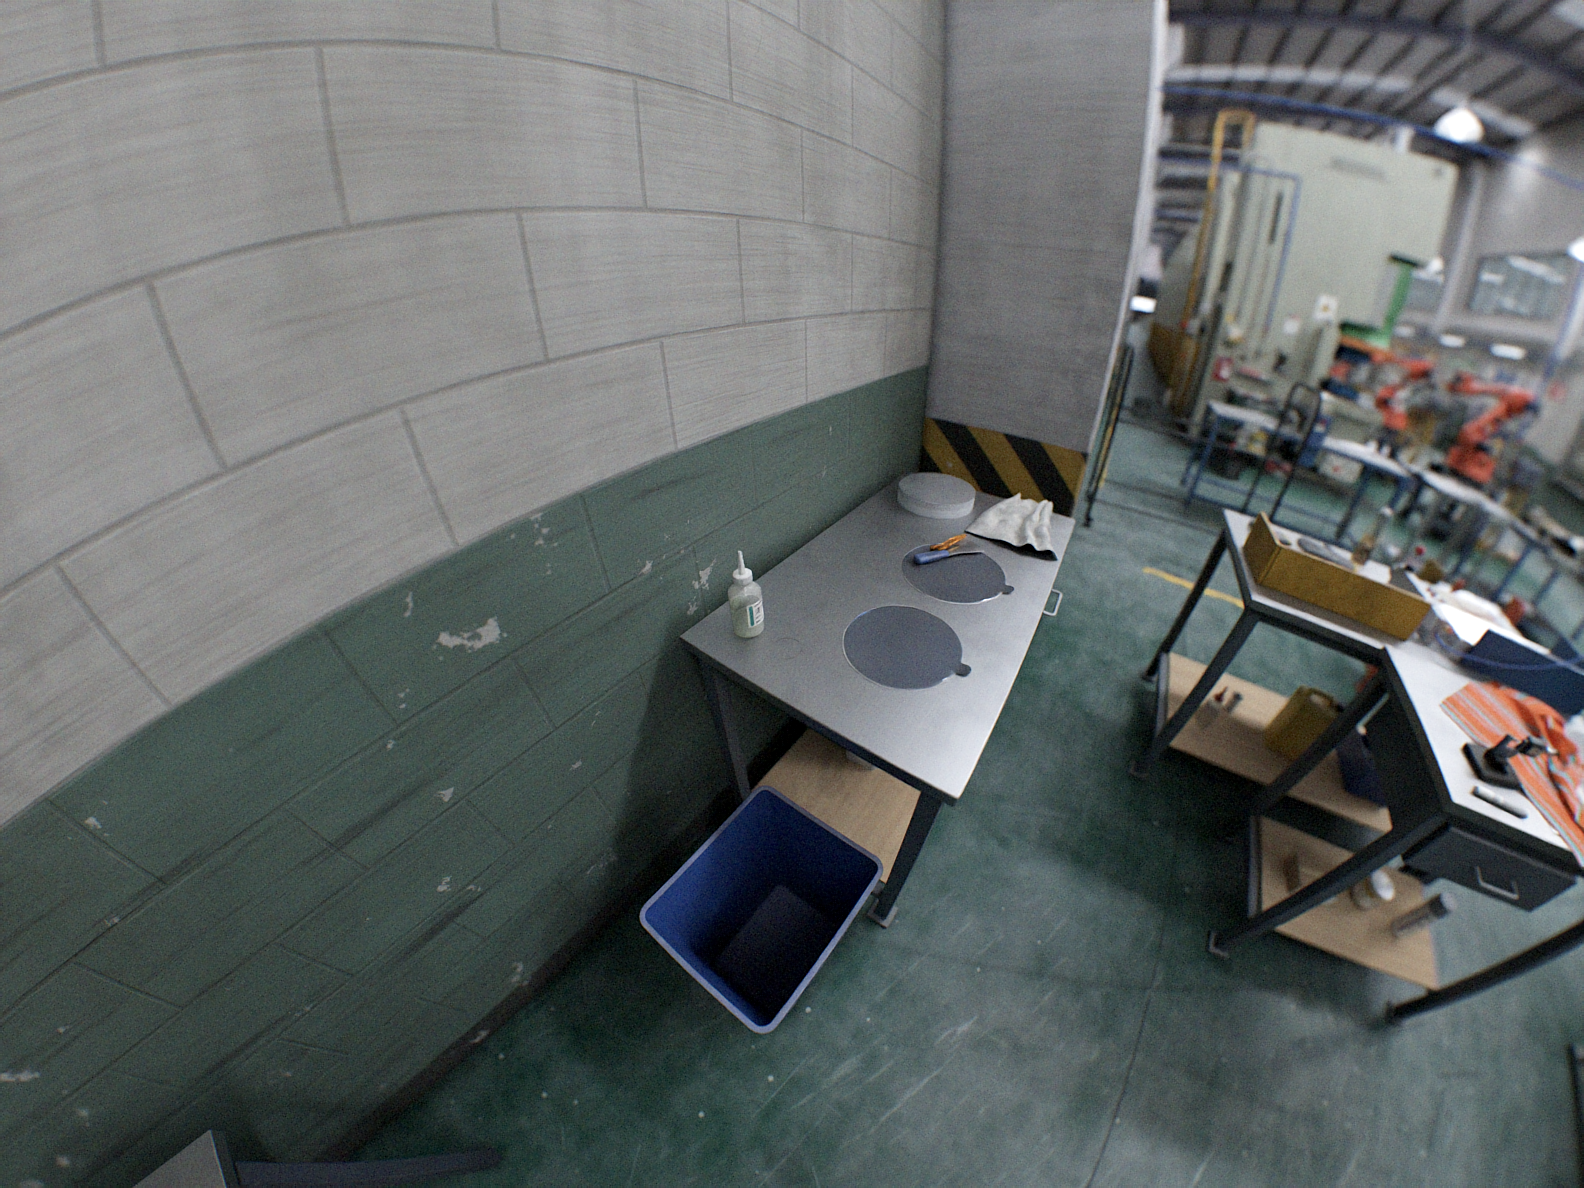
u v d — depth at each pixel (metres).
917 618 0.920
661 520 0.813
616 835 0.985
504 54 0.324
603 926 1.051
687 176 0.586
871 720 0.716
